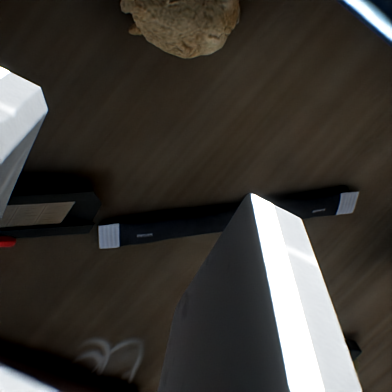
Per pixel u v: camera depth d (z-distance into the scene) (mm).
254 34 236
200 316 77
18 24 209
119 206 263
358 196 299
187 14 191
